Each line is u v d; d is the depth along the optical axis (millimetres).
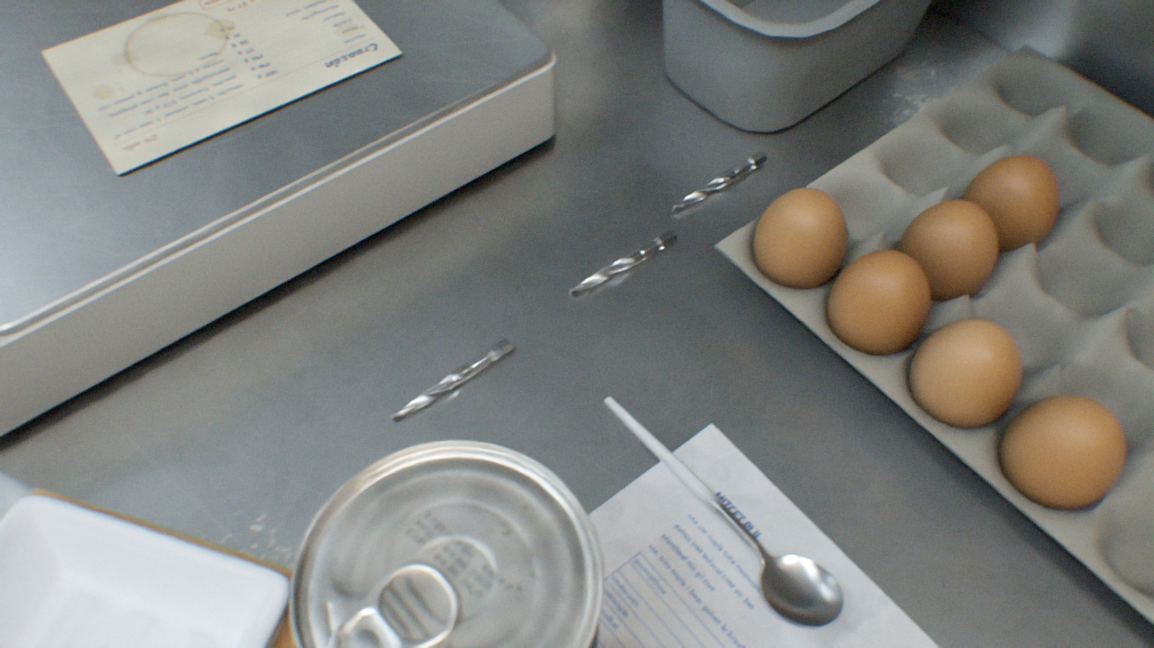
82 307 397
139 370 441
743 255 457
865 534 397
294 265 462
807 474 413
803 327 460
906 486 410
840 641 370
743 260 454
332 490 406
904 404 408
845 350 424
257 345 450
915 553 392
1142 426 416
